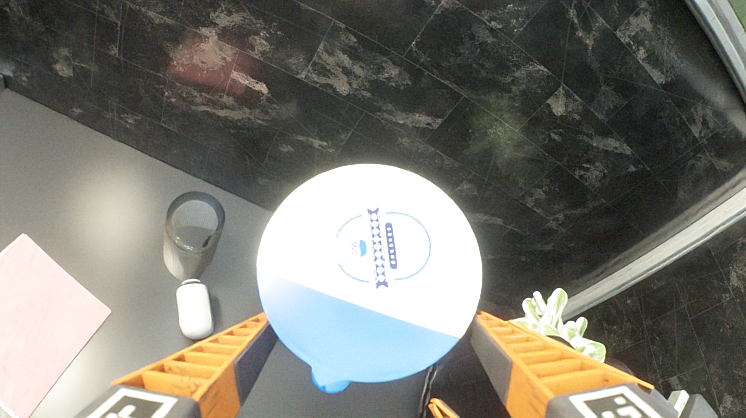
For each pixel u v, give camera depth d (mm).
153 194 476
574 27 303
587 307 646
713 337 395
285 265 146
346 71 381
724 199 425
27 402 254
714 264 435
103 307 356
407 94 394
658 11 266
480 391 405
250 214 547
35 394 263
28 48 360
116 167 463
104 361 327
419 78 377
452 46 344
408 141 444
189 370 95
